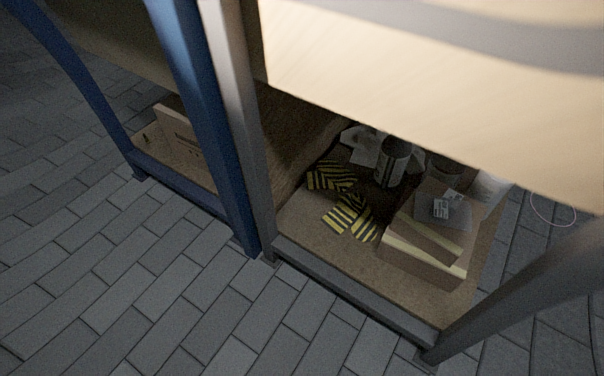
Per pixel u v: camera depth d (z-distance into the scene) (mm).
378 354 851
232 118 557
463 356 846
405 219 749
